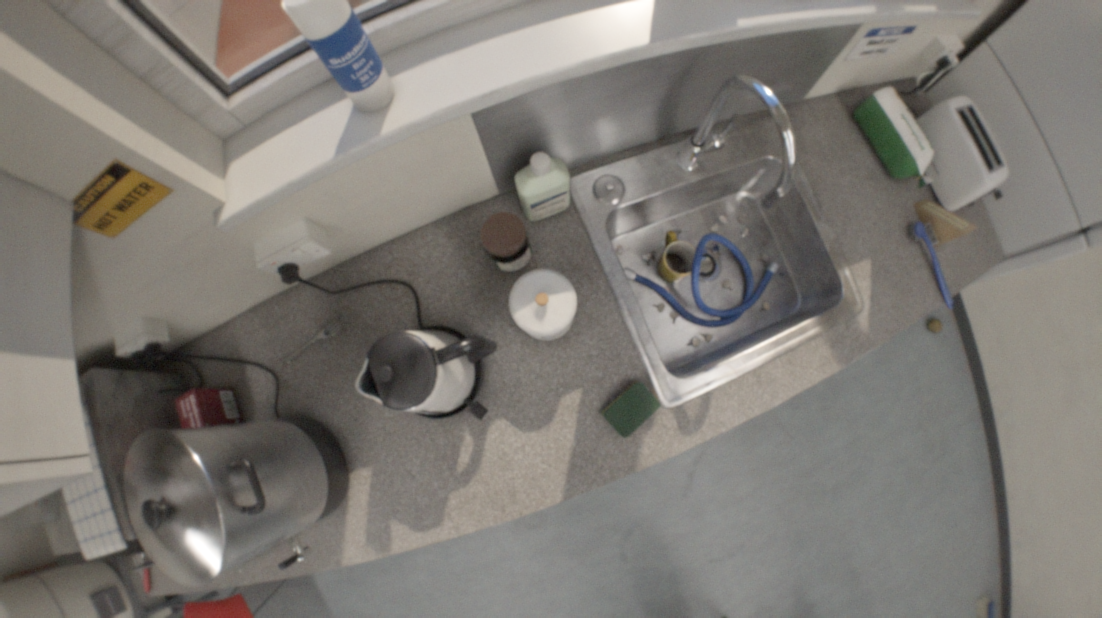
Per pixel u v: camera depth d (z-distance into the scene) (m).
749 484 1.650
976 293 1.550
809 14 0.545
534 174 0.718
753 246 1.041
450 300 0.854
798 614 1.542
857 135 0.910
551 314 0.700
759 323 1.011
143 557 0.751
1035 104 0.616
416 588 1.592
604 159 0.896
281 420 0.720
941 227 0.811
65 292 0.283
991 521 1.556
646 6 0.541
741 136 0.903
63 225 0.289
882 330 0.835
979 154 0.704
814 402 1.697
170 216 0.455
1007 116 0.723
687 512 1.638
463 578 1.601
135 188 0.368
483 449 0.810
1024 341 1.297
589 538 1.627
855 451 1.658
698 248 0.926
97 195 0.330
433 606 1.578
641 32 0.533
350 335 0.845
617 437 0.811
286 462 0.607
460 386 0.729
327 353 0.840
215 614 1.136
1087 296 0.905
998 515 1.546
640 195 0.881
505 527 1.637
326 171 0.522
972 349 1.657
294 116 0.521
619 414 0.787
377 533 0.782
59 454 0.224
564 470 0.803
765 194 0.646
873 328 0.836
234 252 0.629
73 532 0.489
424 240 0.873
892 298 0.846
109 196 0.346
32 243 0.239
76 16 0.200
